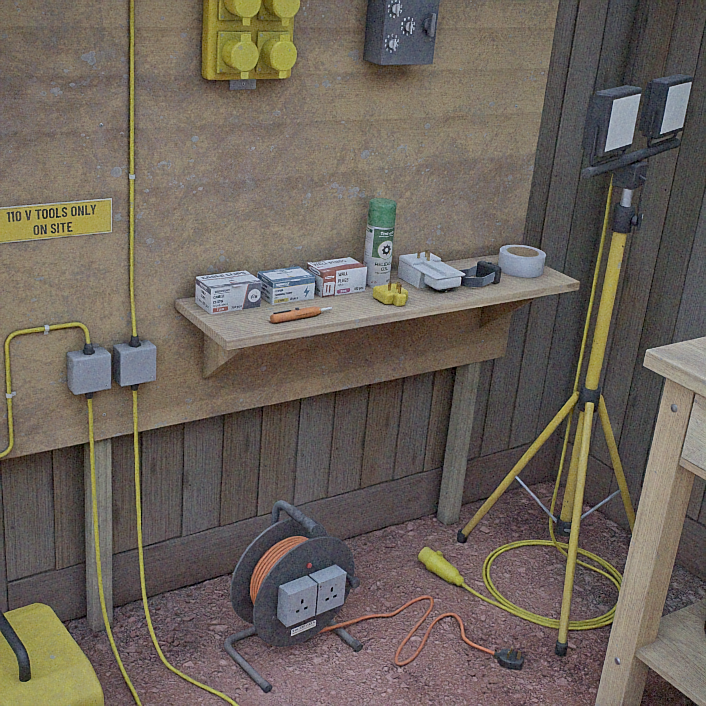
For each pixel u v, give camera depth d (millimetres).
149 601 2682
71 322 2190
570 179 2947
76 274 2157
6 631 2050
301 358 2554
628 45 2869
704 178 2737
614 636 2364
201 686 2402
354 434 2864
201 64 2133
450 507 3083
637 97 2288
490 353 2905
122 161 2119
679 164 2795
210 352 2364
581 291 3139
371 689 2451
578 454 2716
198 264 2302
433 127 2510
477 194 2663
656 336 2950
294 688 2434
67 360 2208
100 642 2525
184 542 2679
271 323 2223
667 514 2190
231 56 2067
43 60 1962
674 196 2824
